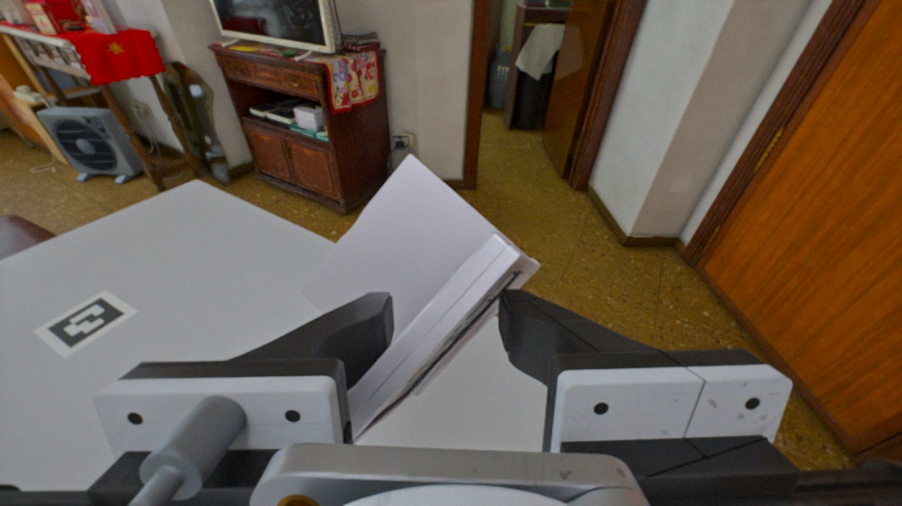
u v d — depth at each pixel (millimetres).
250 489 58
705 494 60
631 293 1514
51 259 407
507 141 2775
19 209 1859
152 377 65
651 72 1539
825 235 1089
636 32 1650
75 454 250
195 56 1784
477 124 1902
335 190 1800
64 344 320
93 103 2240
